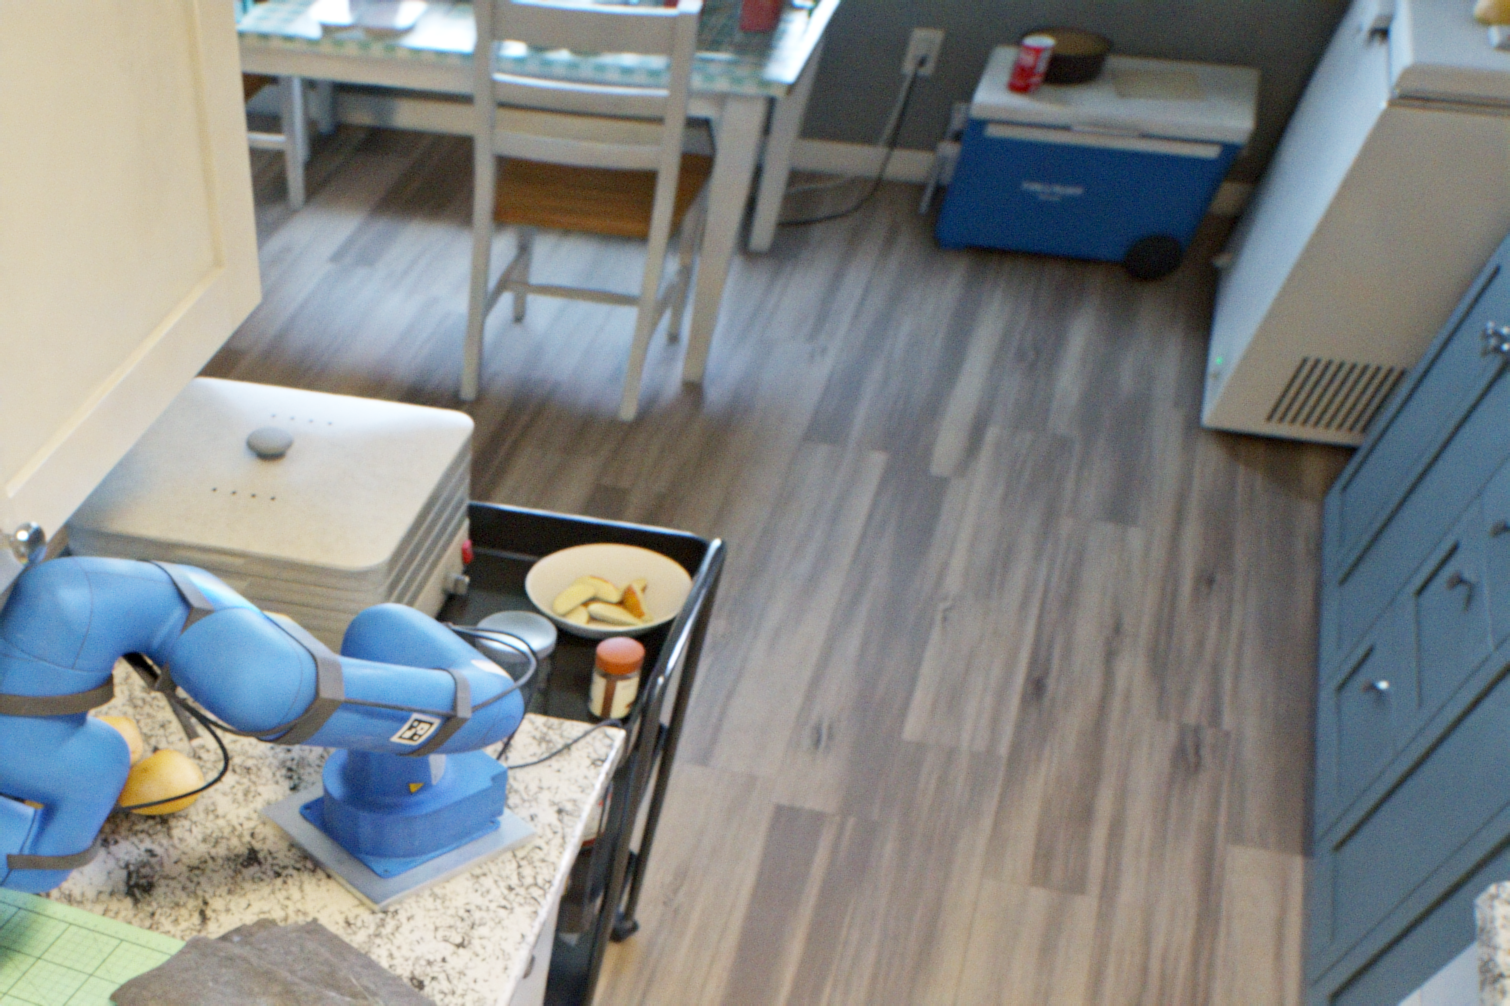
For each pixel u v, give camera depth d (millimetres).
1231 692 2822
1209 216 3981
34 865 1109
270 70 3153
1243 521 3151
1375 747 2347
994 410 3422
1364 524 2759
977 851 2580
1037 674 2861
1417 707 2247
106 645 999
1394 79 2665
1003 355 3567
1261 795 2654
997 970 2418
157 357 1042
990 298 3732
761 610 2990
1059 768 2702
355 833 1359
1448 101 2673
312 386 3521
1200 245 3885
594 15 2673
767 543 3125
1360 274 2952
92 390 990
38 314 901
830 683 2852
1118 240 3733
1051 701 2813
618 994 2398
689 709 2812
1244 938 2453
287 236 3977
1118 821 2619
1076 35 3615
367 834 1352
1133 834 2600
